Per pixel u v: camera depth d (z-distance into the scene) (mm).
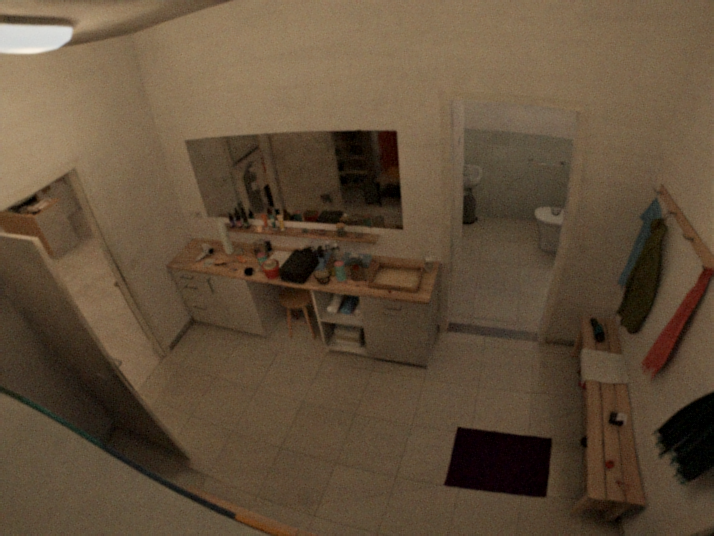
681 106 1772
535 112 4078
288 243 3543
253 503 2422
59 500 632
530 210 4845
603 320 2850
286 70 2550
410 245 3156
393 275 3053
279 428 2947
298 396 3191
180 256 3626
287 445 2818
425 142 2599
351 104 2585
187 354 3666
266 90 2688
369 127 2654
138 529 584
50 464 695
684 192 1752
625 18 1676
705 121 1556
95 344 1897
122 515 605
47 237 5352
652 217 2123
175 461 2699
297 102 2686
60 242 5626
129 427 2910
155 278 3454
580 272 2796
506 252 4455
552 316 3133
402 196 2910
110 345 3828
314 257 3181
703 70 1595
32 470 687
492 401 2940
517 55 2041
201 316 3883
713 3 1552
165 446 2767
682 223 1748
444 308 3428
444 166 2648
